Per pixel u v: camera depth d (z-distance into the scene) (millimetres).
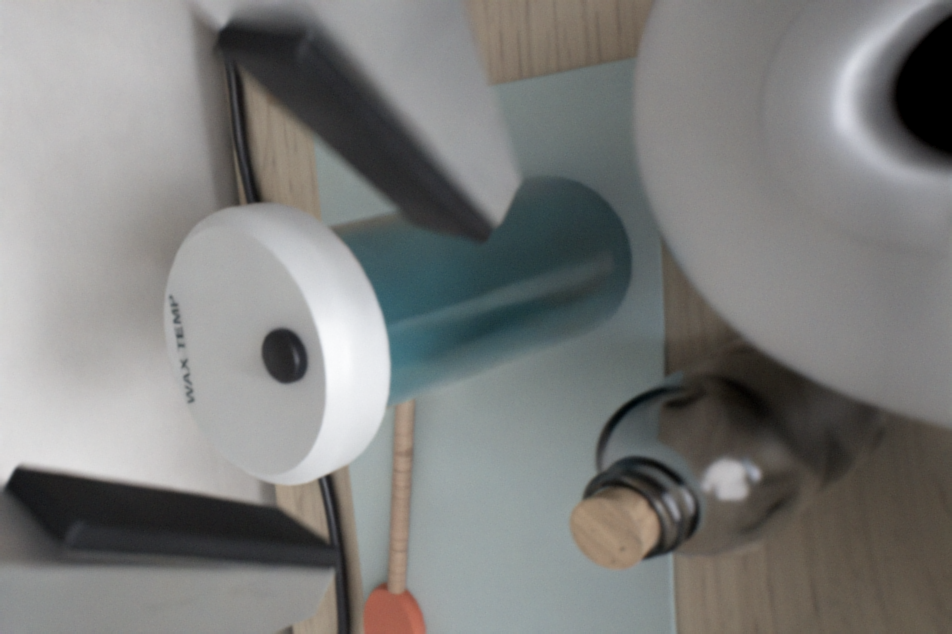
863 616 211
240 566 57
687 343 229
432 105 53
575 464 265
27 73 338
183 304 193
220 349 184
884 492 201
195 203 395
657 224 118
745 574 229
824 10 74
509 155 64
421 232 193
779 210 94
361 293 159
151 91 376
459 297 188
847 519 207
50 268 348
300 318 158
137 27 370
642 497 155
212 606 55
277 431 172
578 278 217
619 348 245
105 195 364
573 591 274
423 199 62
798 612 221
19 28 335
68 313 355
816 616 218
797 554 217
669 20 106
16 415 342
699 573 239
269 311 166
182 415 396
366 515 353
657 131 110
